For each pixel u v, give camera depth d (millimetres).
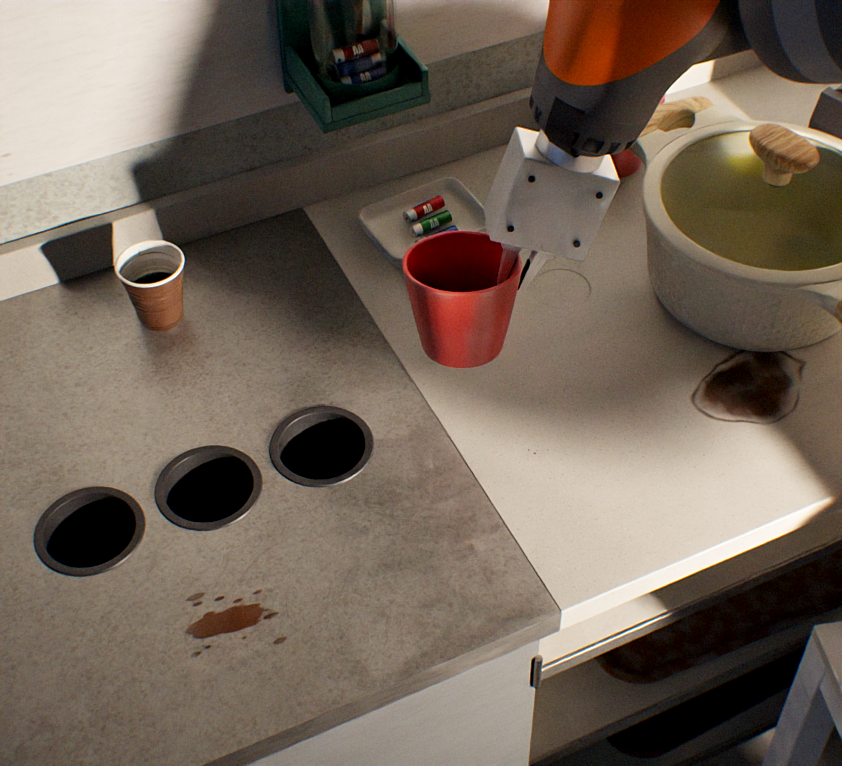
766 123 1280
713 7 1007
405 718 1197
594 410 1291
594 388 1310
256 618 1137
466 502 1217
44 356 1358
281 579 1164
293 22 1347
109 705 1083
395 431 1278
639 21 988
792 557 1395
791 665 1755
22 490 1239
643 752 1658
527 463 1247
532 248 1157
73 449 1272
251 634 1126
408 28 1429
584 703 1507
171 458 1261
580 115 1050
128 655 1115
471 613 1136
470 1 1441
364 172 1514
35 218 1387
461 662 1117
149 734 1065
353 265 1442
